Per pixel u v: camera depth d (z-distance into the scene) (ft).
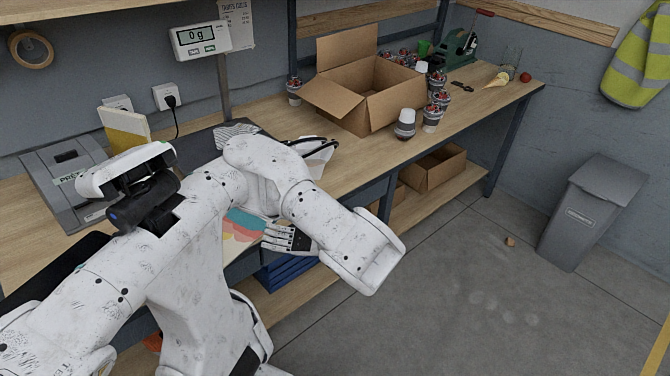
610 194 6.483
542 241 7.748
